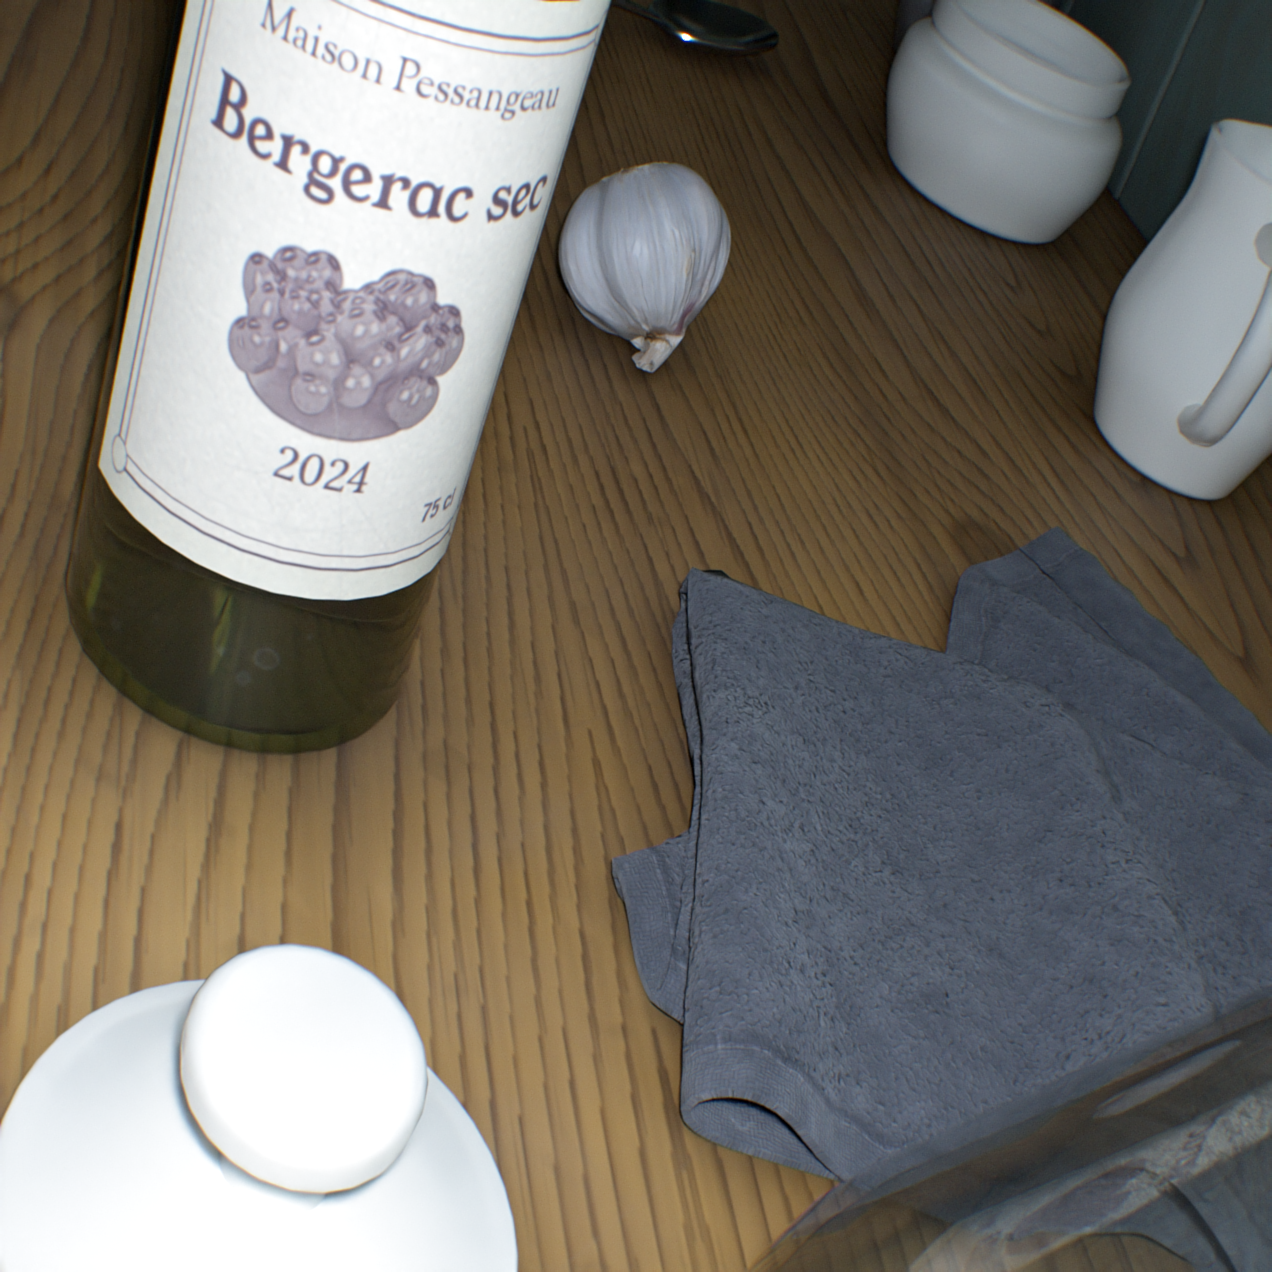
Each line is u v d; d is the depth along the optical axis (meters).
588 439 0.520
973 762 0.439
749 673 0.423
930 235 0.732
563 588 0.463
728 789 0.388
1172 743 0.480
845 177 0.745
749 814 0.384
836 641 0.459
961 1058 0.376
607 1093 0.348
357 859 0.369
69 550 0.405
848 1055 0.365
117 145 0.547
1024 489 0.598
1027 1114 0.372
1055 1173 0.352
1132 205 0.835
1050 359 0.685
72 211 0.510
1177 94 0.813
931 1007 0.380
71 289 0.481
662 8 0.794
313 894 0.358
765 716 0.415
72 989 0.321
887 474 0.570
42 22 0.589
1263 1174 0.360
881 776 0.432
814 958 0.370
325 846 0.368
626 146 0.686
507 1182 0.325
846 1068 0.363
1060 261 0.766
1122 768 0.461
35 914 0.329
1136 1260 0.365
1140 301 0.622
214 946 0.339
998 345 0.676
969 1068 0.375
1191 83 0.804
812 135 0.767
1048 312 0.719
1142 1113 0.349
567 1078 0.347
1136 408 0.628
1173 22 0.824
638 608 0.469
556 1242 0.319
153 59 0.598
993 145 0.728
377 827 0.378
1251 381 0.579
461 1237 0.296
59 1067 0.295
